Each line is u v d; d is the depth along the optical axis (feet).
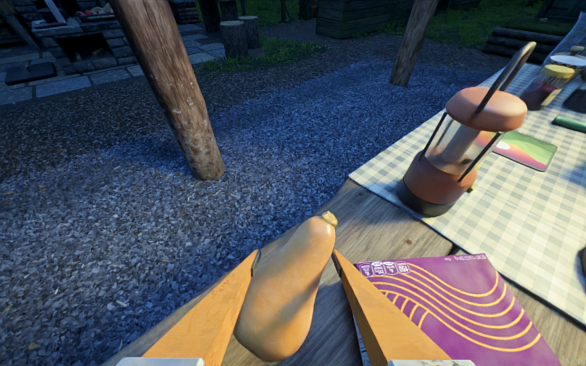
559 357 0.775
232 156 5.449
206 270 3.434
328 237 0.517
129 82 8.734
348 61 10.654
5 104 7.367
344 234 1.122
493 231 1.131
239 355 0.777
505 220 1.180
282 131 6.269
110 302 3.168
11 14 10.816
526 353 0.614
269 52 11.698
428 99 7.802
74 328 2.888
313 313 0.870
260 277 0.529
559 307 0.872
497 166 1.493
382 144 5.818
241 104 7.444
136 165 5.196
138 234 3.873
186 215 4.185
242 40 10.350
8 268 3.455
